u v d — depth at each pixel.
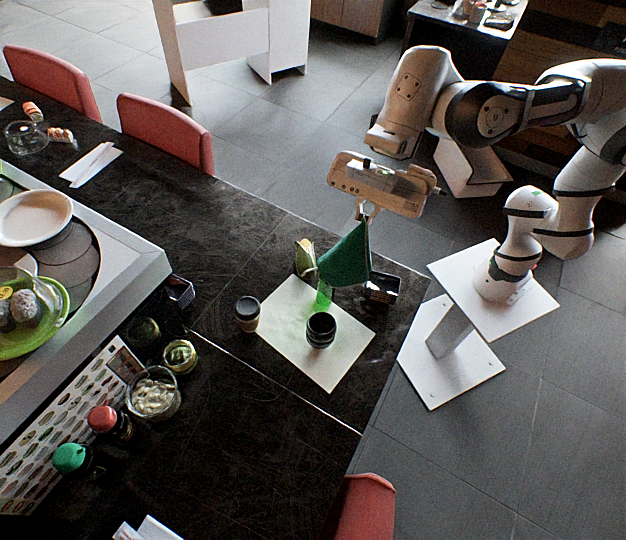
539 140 2.436
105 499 0.745
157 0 2.447
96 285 0.654
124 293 0.661
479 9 2.109
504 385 1.691
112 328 0.675
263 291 1.053
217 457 0.801
